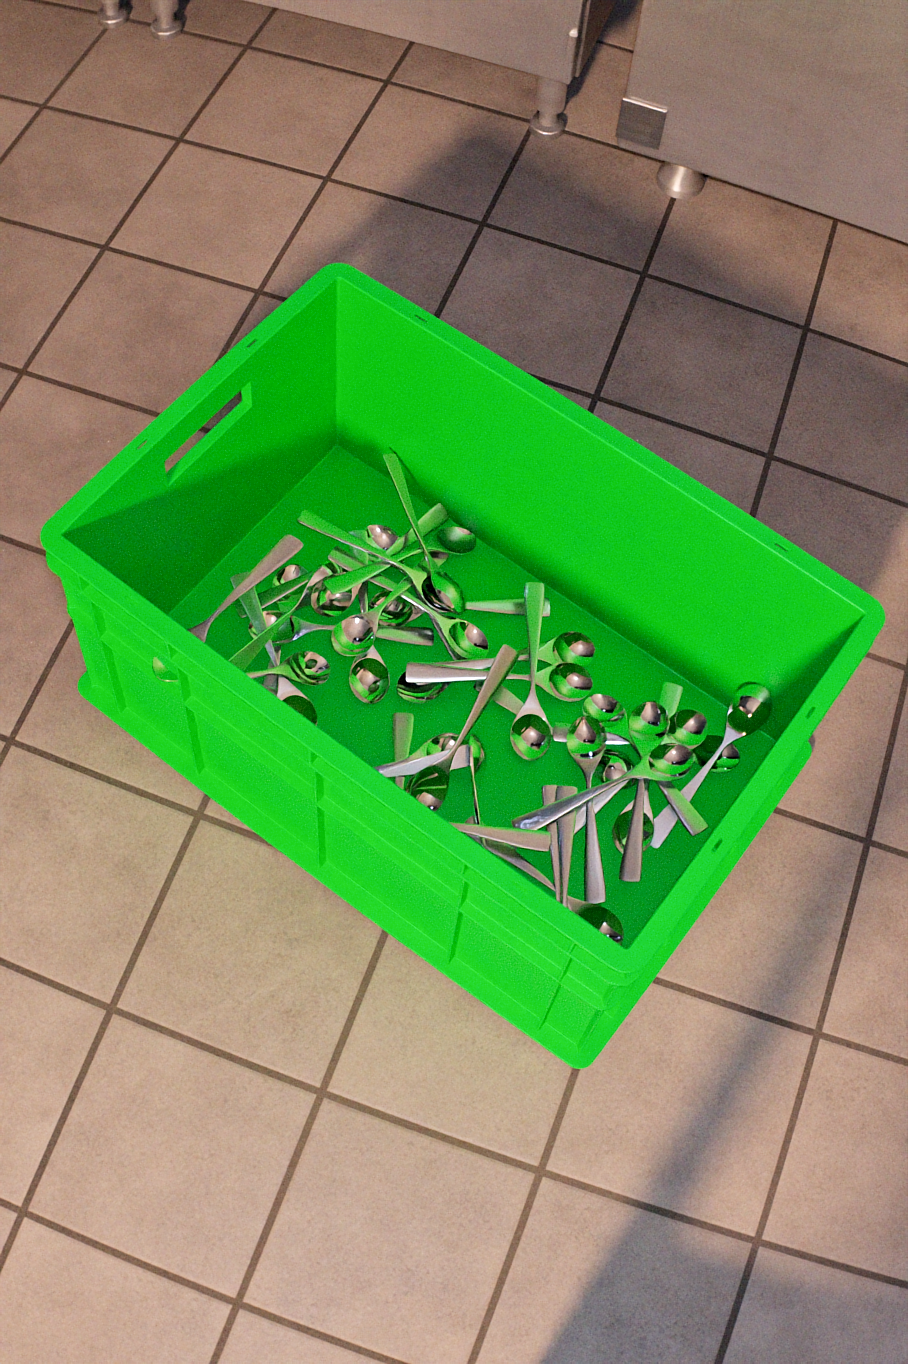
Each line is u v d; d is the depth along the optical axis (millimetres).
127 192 1797
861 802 1475
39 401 1637
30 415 1628
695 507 1308
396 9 1715
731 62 1538
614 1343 1214
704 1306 1234
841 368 1739
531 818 1407
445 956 1363
